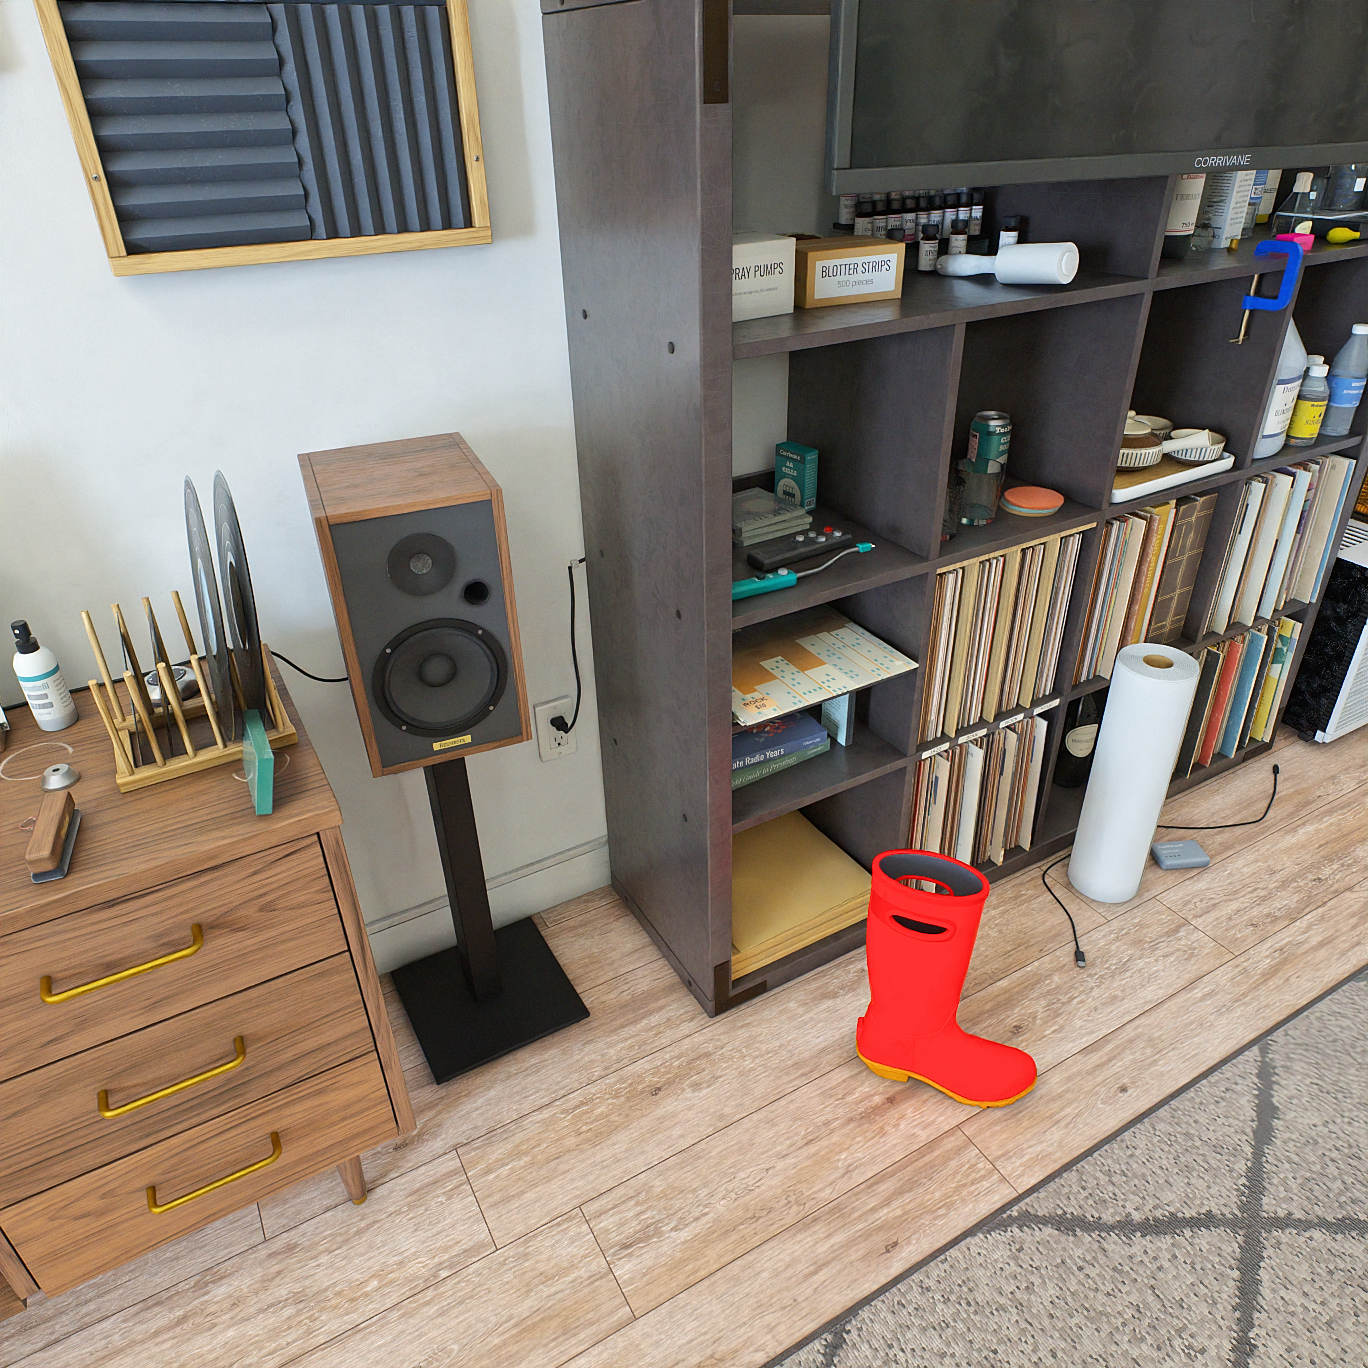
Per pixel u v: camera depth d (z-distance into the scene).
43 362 1.172
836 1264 1.356
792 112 1.495
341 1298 1.332
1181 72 1.081
